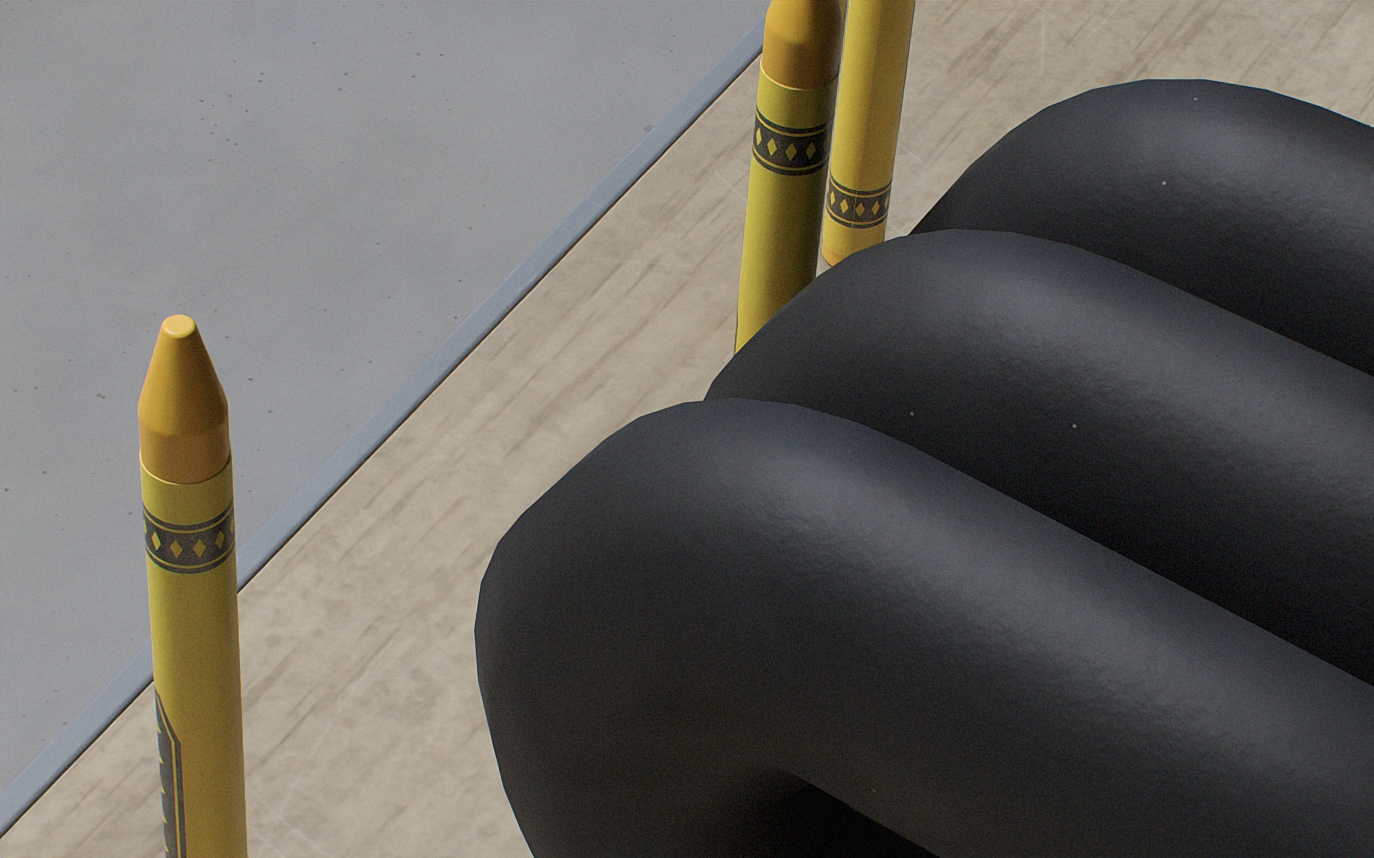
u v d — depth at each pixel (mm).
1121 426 310
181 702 323
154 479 304
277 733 384
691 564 301
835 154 436
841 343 326
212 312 1148
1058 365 312
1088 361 311
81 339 1135
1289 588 306
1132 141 339
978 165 355
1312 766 276
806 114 352
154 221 1180
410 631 397
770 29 347
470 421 423
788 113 351
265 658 392
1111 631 283
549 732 325
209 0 1271
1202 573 310
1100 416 311
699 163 461
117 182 1193
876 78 425
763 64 351
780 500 296
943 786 293
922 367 319
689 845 325
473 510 412
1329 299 330
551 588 315
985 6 491
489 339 434
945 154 466
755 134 357
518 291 441
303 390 1124
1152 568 313
